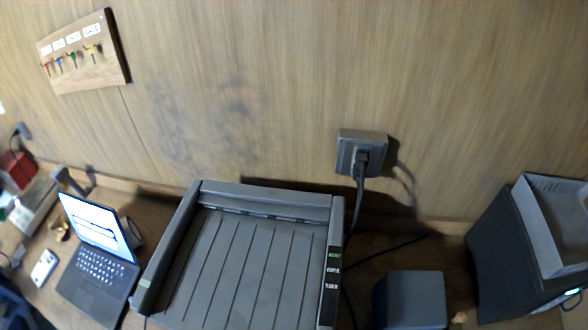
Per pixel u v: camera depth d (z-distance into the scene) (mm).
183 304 374
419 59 371
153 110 549
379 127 484
